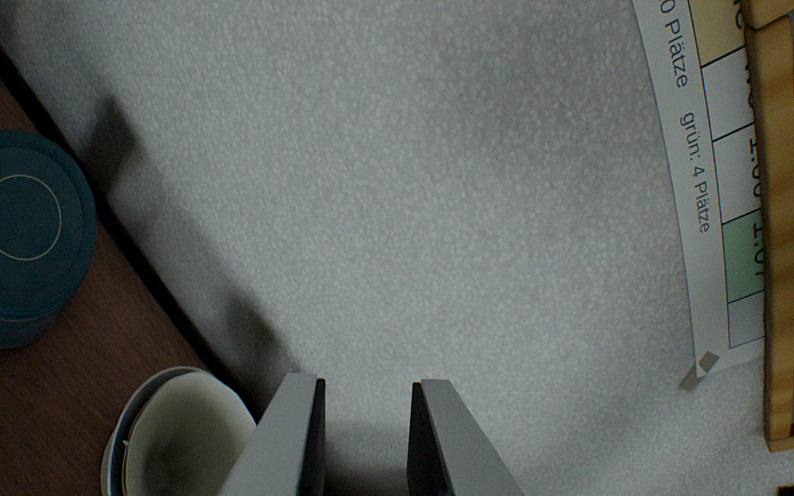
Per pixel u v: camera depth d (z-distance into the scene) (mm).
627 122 218
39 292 225
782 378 251
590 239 263
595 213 253
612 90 212
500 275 298
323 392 86
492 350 339
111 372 349
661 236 246
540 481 422
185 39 265
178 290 424
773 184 190
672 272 256
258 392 482
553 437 377
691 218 231
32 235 227
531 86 225
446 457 67
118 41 279
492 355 342
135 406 284
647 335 288
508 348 333
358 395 423
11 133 226
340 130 273
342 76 253
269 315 397
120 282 378
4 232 213
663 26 185
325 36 242
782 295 220
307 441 70
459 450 69
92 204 268
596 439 364
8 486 257
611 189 241
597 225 256
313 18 238
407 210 292
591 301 287
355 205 302
